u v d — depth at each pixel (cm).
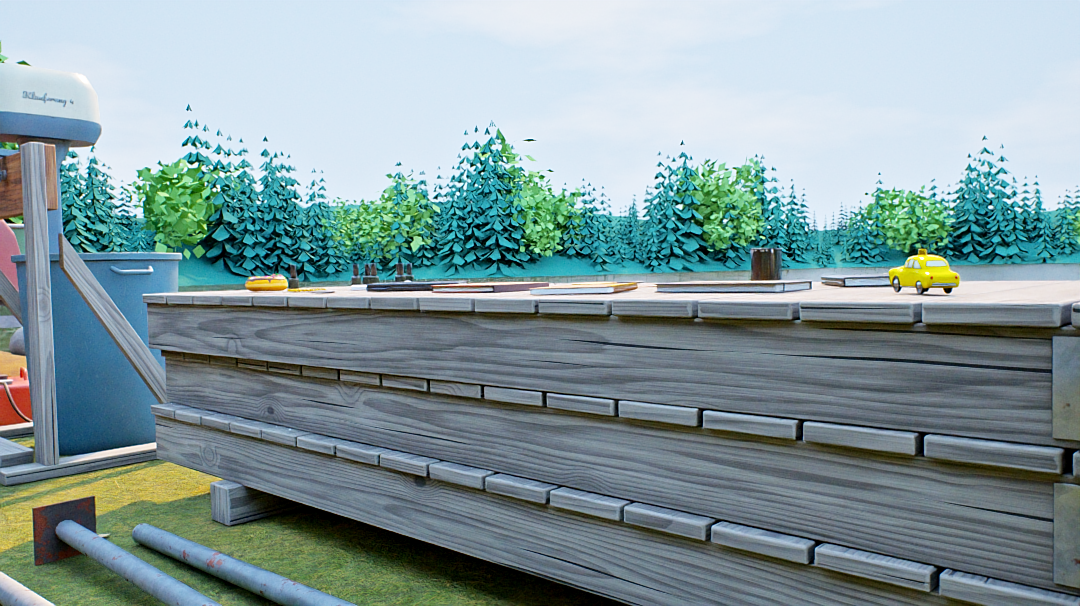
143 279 285.3
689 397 115.7
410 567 167.0
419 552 175.7
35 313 245.6
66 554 176.7
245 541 185.5
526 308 133.7
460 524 147.3
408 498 156.7
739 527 111.1
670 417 117.4
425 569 165.7
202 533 191.9
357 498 167.6
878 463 98.9
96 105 288.6
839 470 102.2
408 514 156.9
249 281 217.5
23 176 246.9
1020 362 88.5
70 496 226.9
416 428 157.9
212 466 207.9
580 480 130.7
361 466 166.1
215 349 204.3
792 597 105.9
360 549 178.4
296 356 180.7
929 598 94.8
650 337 119.5
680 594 117.2
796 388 105.2
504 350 139.0
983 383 90.9
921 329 94.9
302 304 176.2
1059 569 86.4
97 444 279.9
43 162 244.7
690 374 115.4
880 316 96.8
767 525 109.2
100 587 159.8
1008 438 89.6
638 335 120.9
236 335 197.3
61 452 279.9
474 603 148.3
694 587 115.6
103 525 199.7
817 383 103.4
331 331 171.6
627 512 121.3
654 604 120.2
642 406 120.6
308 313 176.8
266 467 190.6
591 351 126.8
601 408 125.7
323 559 172.7
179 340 216.8
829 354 102.2
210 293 217.7
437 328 149.8
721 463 113.4
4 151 268.8
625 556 123.3
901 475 97.2
